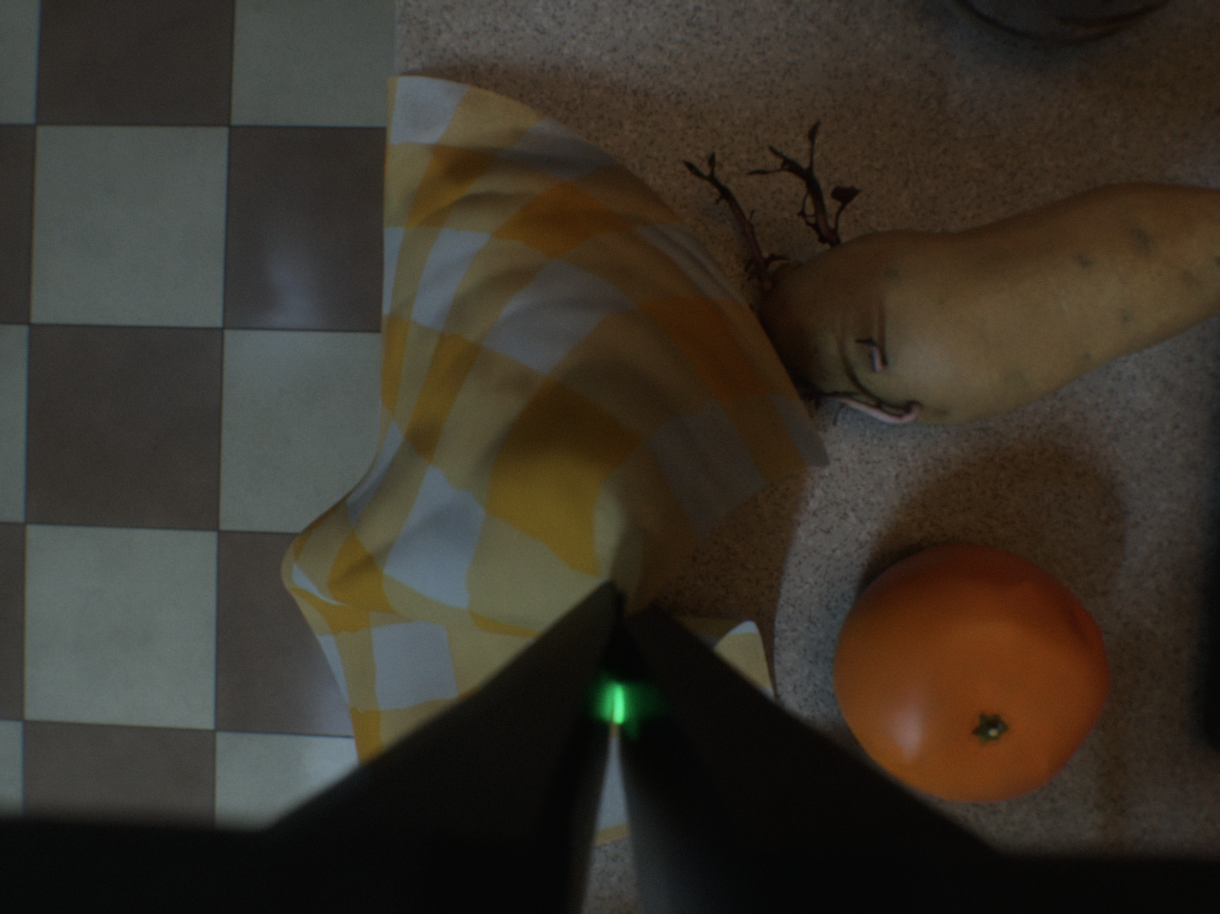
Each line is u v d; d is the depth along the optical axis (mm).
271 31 1139
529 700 65
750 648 229
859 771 56
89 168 1148
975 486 234
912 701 191
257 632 1151
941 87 233
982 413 188
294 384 1145
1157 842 235
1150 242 167
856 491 235
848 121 234
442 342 173
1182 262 166
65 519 1155
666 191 235
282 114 1140
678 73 235
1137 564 234
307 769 1153
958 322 177
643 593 92
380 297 1141
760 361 164
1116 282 169
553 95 235
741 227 228
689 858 59
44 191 1150
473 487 132
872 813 50
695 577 236
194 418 1149
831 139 234
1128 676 234
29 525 1157
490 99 219
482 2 236
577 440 115
